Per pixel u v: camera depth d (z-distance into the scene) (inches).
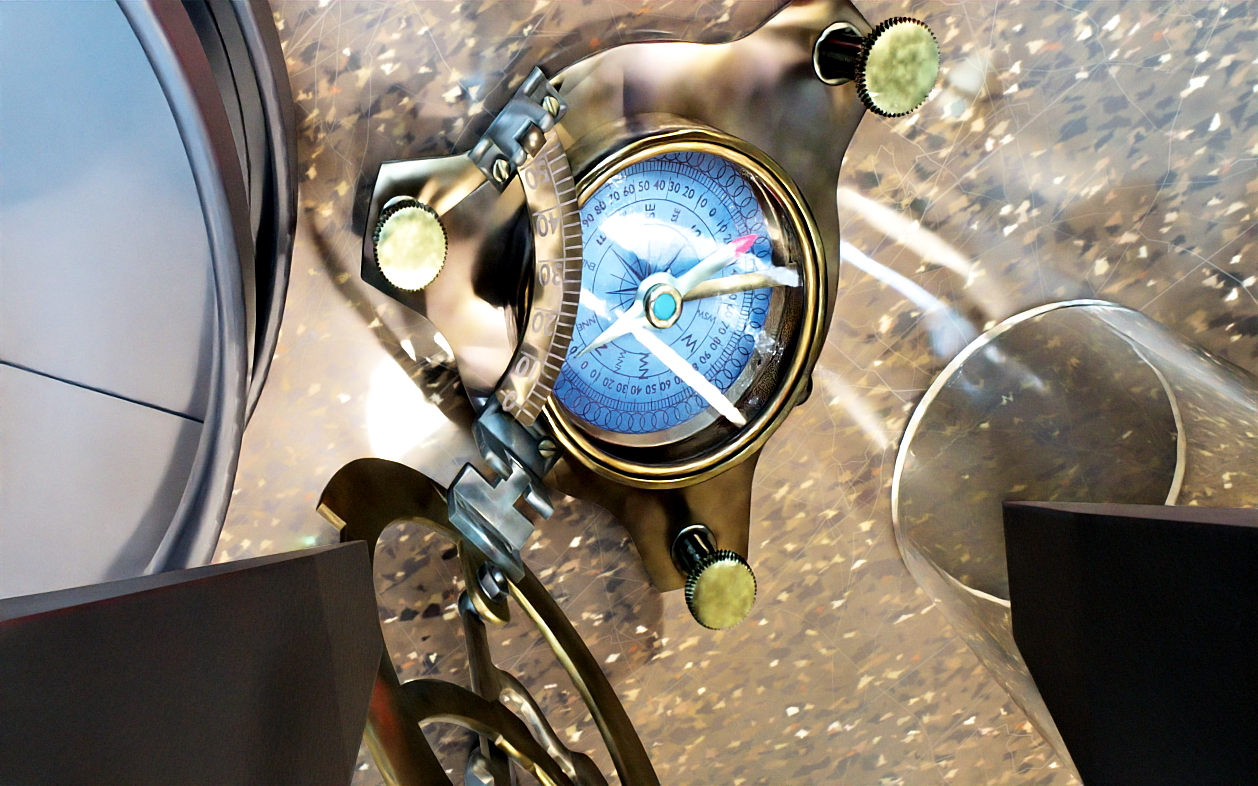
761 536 7.61
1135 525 2.32
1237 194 6.78
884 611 7.75
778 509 7.54
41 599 2.54
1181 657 2.22
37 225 4.88
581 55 6.68
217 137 4.42
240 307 4.47
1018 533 3.02
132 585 2.73
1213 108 6.63
